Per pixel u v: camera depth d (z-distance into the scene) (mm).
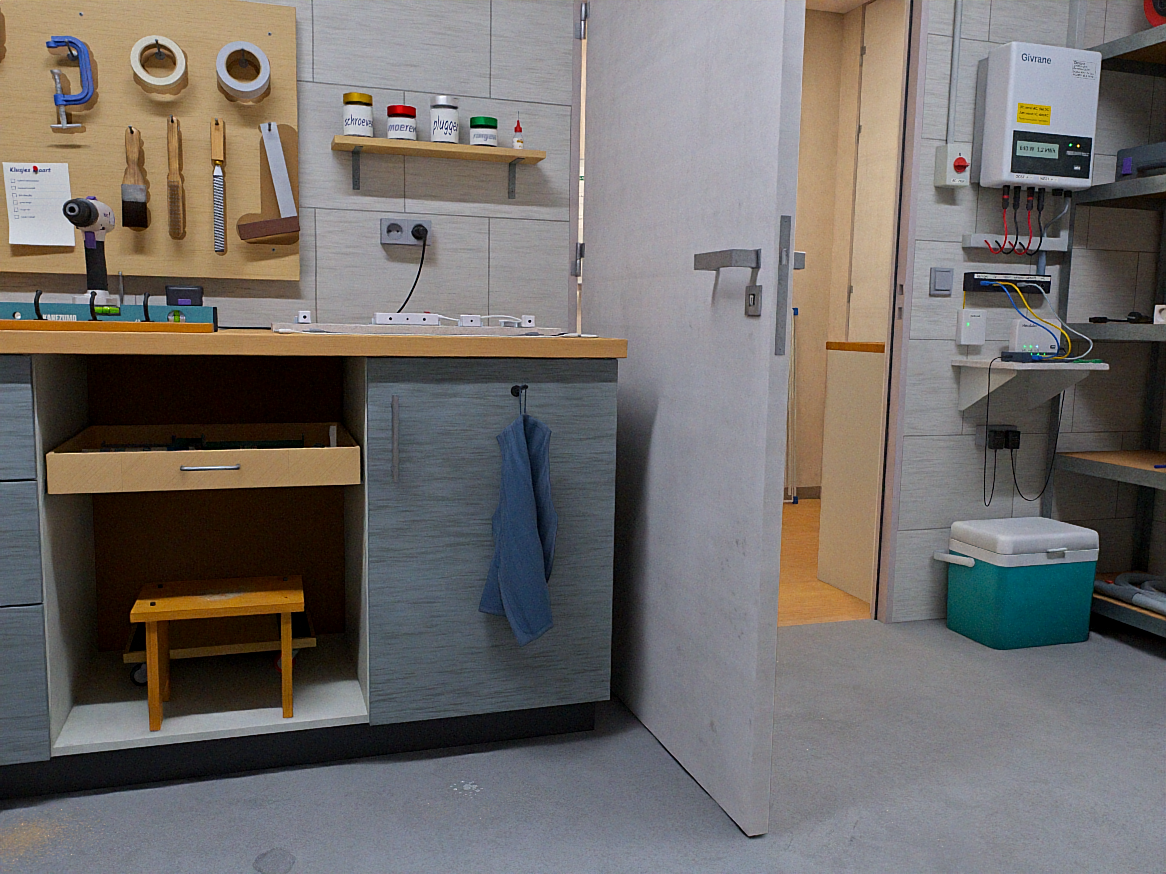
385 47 2414
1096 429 3265
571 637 2116
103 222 2021
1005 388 3128
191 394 2350
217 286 2361
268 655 2355
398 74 2431
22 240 2171
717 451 1866
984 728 2298
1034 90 2827
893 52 4624
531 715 2192
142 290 2310
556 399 2039
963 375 3052
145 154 2241
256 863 1673
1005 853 1752
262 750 2014
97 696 2084
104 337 1738
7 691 1781
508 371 2000
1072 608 2917
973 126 2970
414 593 1996
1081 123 2893
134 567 2358
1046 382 3082
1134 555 3352
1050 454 3169
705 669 1936
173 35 2229
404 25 2421
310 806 1871
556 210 2599
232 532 2418
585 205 2588
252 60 2262
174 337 1773
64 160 2192
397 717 2016
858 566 3374
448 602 2020
